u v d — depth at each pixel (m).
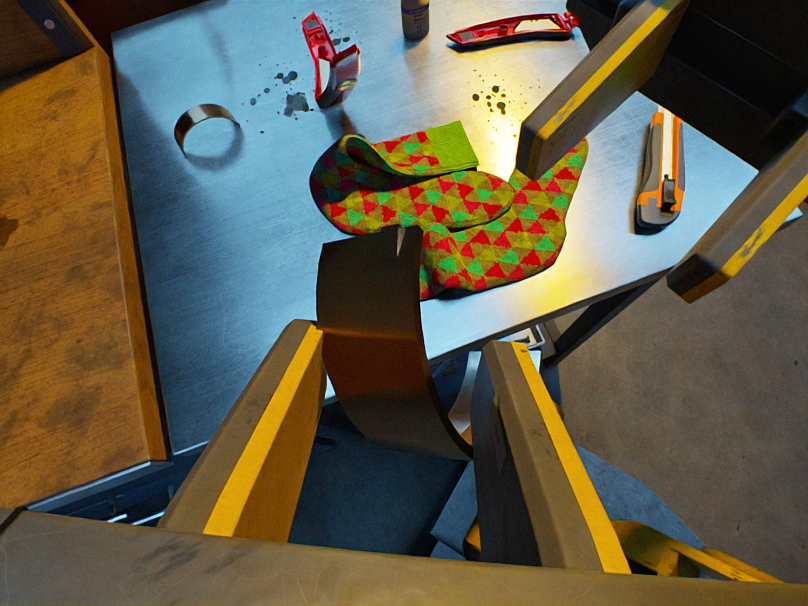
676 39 0.136
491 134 0.512
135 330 0.463
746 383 1.256
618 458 1.208
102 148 0.540
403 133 0.520
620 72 0.117
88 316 0.461
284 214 0.490
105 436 0.415
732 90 0.129
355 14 0.596
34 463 0.410
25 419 0.425
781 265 1.375
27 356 0.449
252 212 0.494
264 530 0.060
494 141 0.509
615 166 0.488
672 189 0.453
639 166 0.486
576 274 0.446
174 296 0.463
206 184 0.511
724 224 0.100
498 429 0.073
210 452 0.056
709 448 1.202
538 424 0.069
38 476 0.406
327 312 0.090
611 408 1.255
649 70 0.136
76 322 0.459
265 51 0.581
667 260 0.446
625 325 1.337
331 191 0.483
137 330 0.467
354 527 1.186
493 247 0.452
